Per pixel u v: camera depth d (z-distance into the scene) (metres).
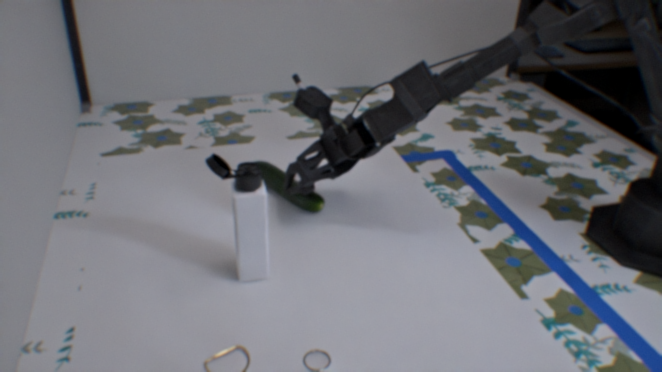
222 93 1.364
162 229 0.865
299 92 0.840
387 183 1.013
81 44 1.221
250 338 0.673
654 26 0.699
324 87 1.430
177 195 0.954
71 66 1.194
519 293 0.762
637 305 0.747
